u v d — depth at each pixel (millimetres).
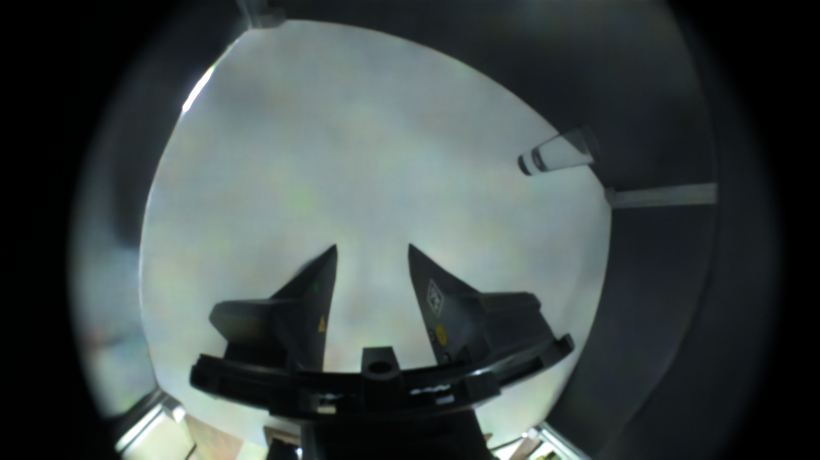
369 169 216
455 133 247
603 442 226
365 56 184
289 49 135
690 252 177
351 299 225
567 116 267
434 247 252
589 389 362
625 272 375
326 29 145
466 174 258
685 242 192
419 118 228
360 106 200
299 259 200
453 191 254
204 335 146
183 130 92
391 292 240
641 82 89
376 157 217
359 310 229
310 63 157
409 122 224
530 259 310
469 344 64
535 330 59
